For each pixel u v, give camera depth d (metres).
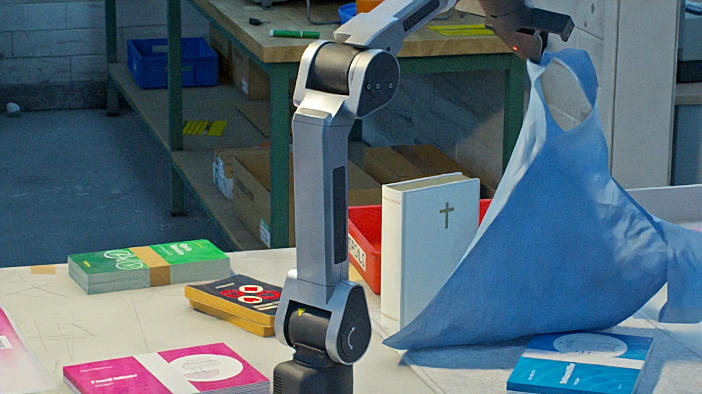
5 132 7.118
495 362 2.304
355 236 2.655
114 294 2.557
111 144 6.946
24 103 7.469
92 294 2.555
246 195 5.071
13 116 7.385
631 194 2.869
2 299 2.532
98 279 2.553
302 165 1.971
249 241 4.981
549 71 4.632
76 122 7.293
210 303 2.458
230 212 5.256
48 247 5.659
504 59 4.549
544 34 2.270
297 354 2.033
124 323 2.441
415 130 5.797
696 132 4.433
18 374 2.255
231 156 5.474
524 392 2.188
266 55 4.354
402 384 2.235
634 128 4.265
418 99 5.739
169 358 2.260
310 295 2.010
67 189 6.316
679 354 2.338
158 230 5.848
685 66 4.498
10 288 2.579
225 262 2.627
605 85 4.260
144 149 6.875
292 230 4.836
